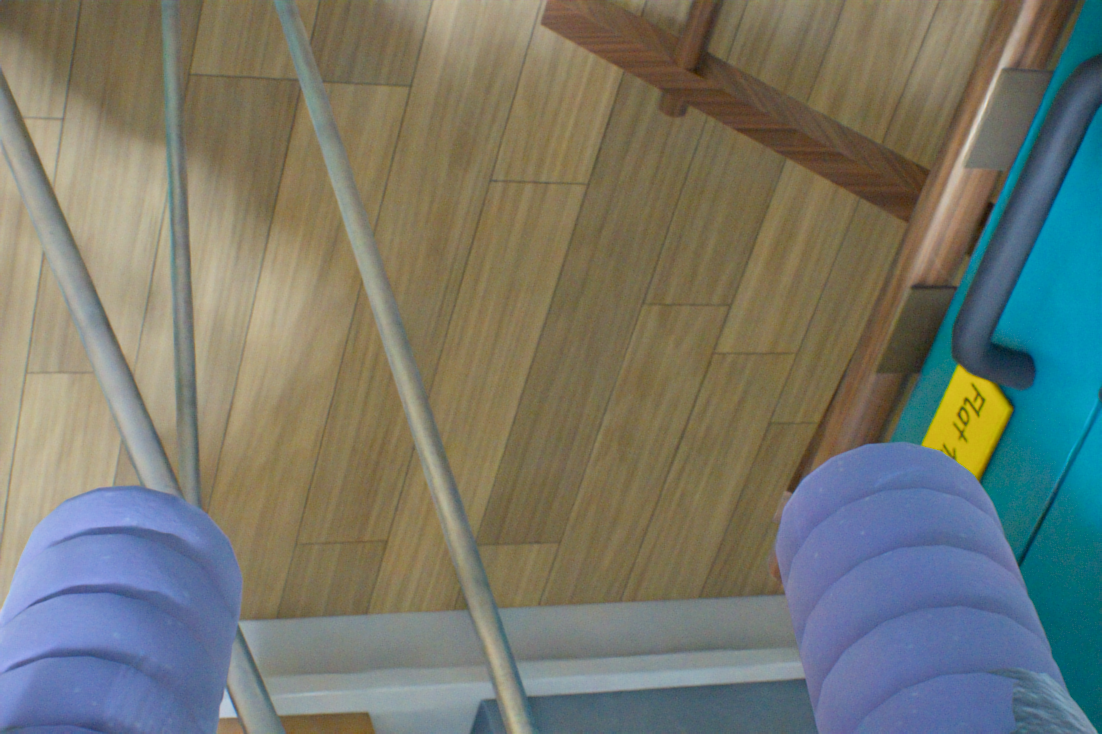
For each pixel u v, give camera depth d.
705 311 1.601
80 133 1.341
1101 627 0.868
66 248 0.439
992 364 0.895
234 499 1.573
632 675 1.678
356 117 1.397
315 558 1.636
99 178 1.365
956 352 0.891
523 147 1.454
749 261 1.583
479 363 1.564
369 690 1.595
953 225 0.953
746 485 1.735
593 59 1.426
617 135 1.472
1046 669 0.122
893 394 1.009
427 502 1.636
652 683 1.692
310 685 1.583
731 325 1.618
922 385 0.984
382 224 1.458
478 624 0.494
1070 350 0.886
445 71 1.396
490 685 1.633
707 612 1.794
